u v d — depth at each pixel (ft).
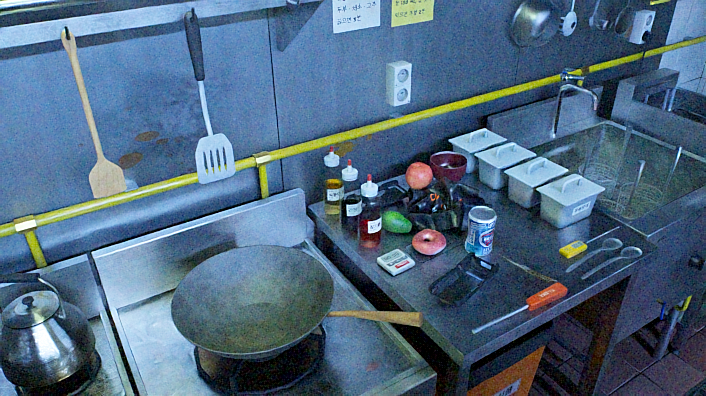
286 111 4.966
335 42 4.922
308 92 5.001
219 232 4.835
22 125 3.863
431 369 3.984
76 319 3.855
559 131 6.750
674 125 6.412
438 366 5.081
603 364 5.440
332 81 5.086
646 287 5.367
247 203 5.177
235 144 4.837
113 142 4.260
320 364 4.139
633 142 6.703
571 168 7.006
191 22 3.150
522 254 4.659
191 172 4.729
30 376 3.643
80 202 4.326
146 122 4.330
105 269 4.406
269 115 4.891
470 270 4.487
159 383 3.999
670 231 5.082
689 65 8.400
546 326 5.406
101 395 3.910
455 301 3.998
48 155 4.045
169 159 4.569
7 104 3.755
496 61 6.113
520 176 5.195
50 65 3.793
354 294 4.718
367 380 4.005
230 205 5.086
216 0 3.238
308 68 4.892
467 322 3.983
